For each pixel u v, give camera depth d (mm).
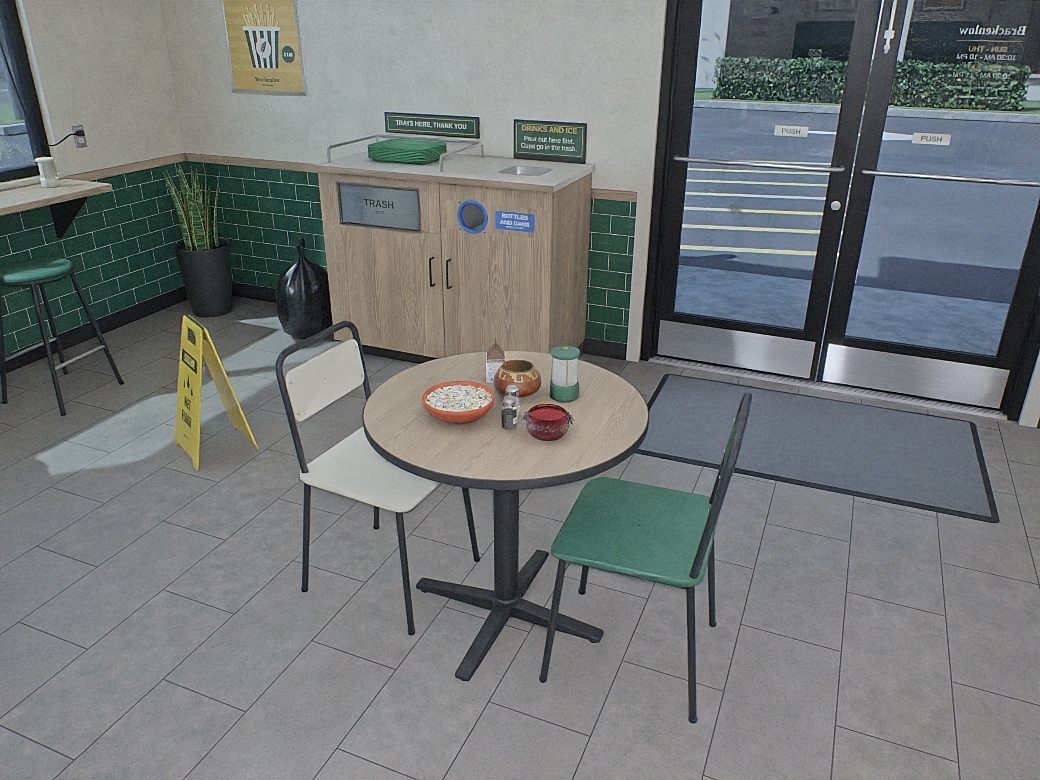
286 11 4446
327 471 2486
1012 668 2367
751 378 4232
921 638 2479
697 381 4176
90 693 2268
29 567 2778
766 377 4232
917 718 2198
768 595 2659
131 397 3997
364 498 2352
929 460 3449
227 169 5028
